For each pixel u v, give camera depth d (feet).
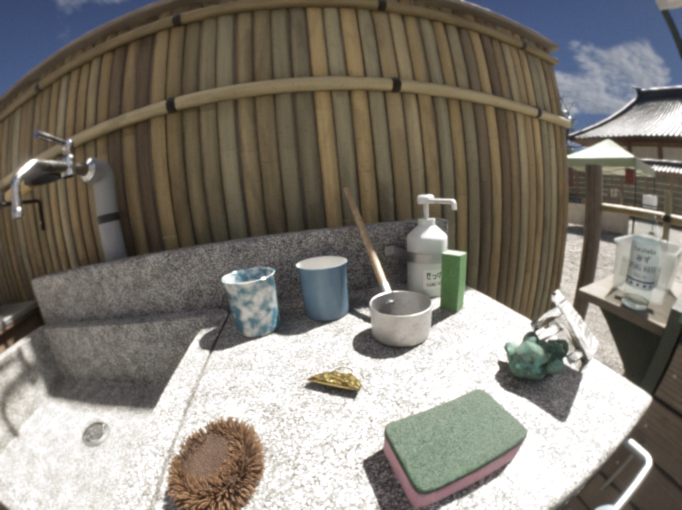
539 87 1.996
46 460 0.585
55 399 1.108
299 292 1.694
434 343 1.033
